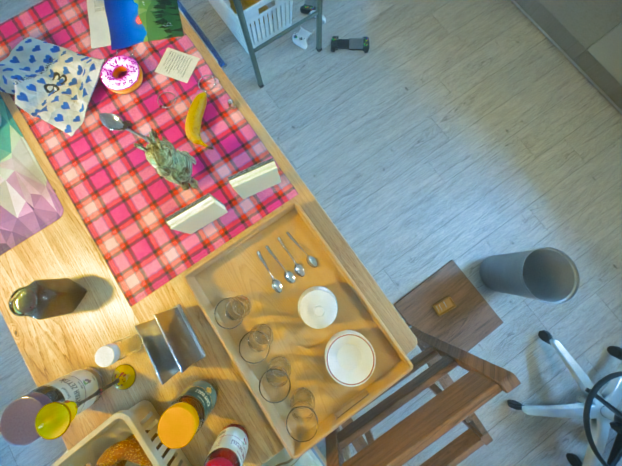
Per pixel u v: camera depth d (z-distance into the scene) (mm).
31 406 423
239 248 579
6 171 618
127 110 640
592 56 1398
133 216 598
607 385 1127
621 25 1215
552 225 1341
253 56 1278
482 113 1442
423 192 1375
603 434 1070
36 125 636
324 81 1482
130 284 574
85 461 502
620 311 1272
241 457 461
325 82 1481
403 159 1404
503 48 1504
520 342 1254
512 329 1263
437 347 672
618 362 1236
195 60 659
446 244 1331
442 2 1557
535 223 1343
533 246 1325
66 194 609
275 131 1437
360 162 1404
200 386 503
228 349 509
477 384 471
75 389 479
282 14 1397
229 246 541
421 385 579
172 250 585
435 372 588
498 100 1453
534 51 1500
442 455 831
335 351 514
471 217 1351
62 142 628
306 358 542
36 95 631
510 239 1332
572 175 1382
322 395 530
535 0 1460
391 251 1328
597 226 1338
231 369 545
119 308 567
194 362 544
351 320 553
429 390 1224
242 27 1129
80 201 605
